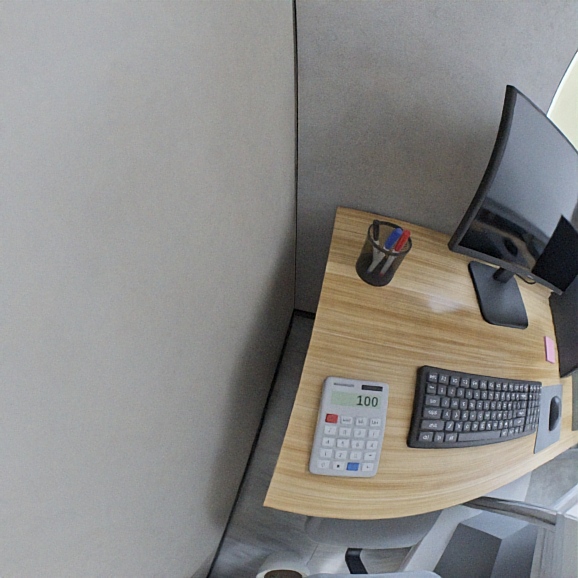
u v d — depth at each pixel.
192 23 0.052
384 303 0.371
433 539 0.271
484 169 0.294
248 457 0.744
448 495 0.166
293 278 0.877
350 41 0.187
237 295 0.314
